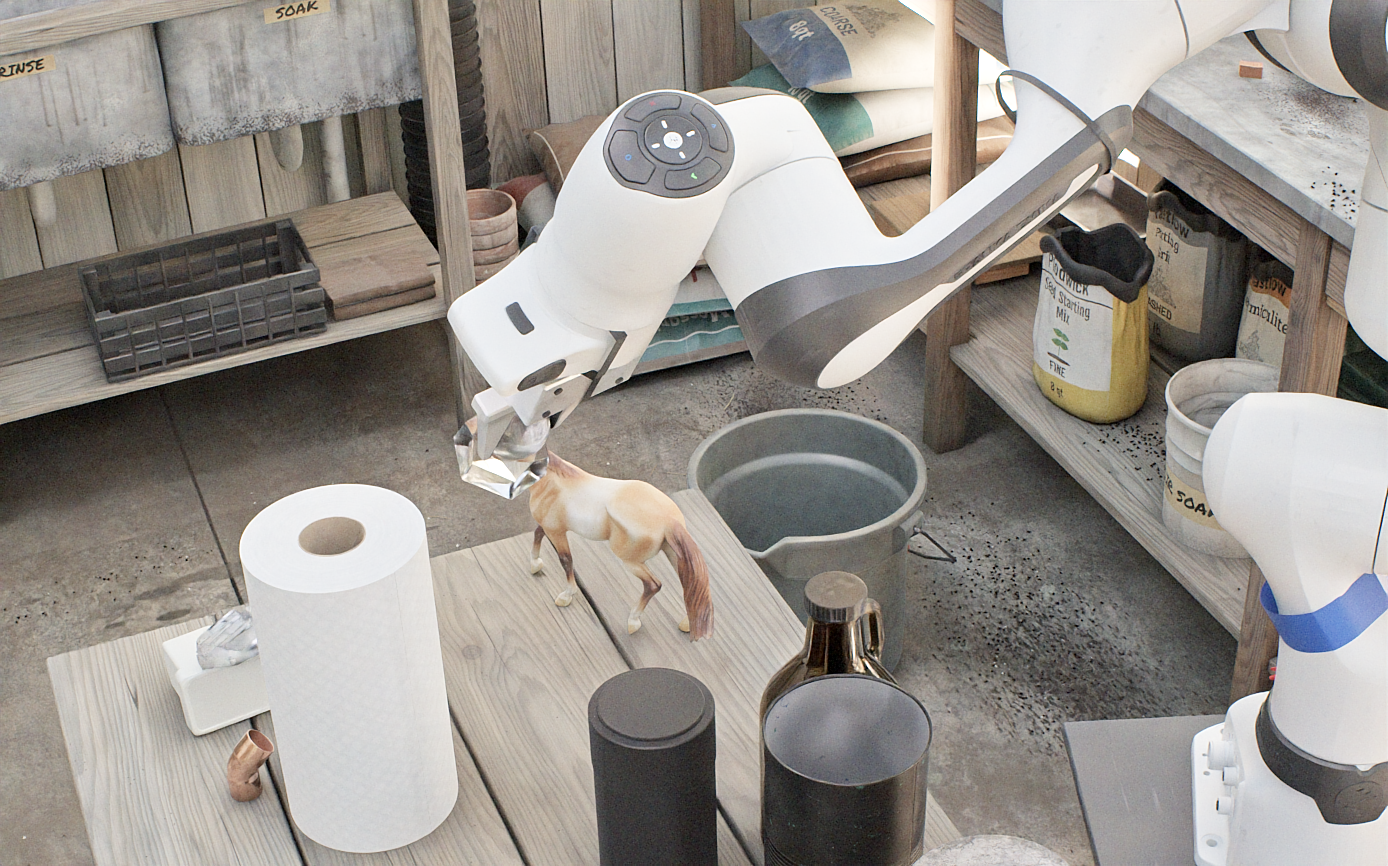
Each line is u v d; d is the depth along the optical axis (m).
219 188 3.693
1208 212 3.104
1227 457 1.315
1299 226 2.217
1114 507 2.815
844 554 2.651
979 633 2.927
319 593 1.309
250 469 3.413
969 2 2.809
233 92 3.007
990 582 3.021
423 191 3.632
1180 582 2.691
